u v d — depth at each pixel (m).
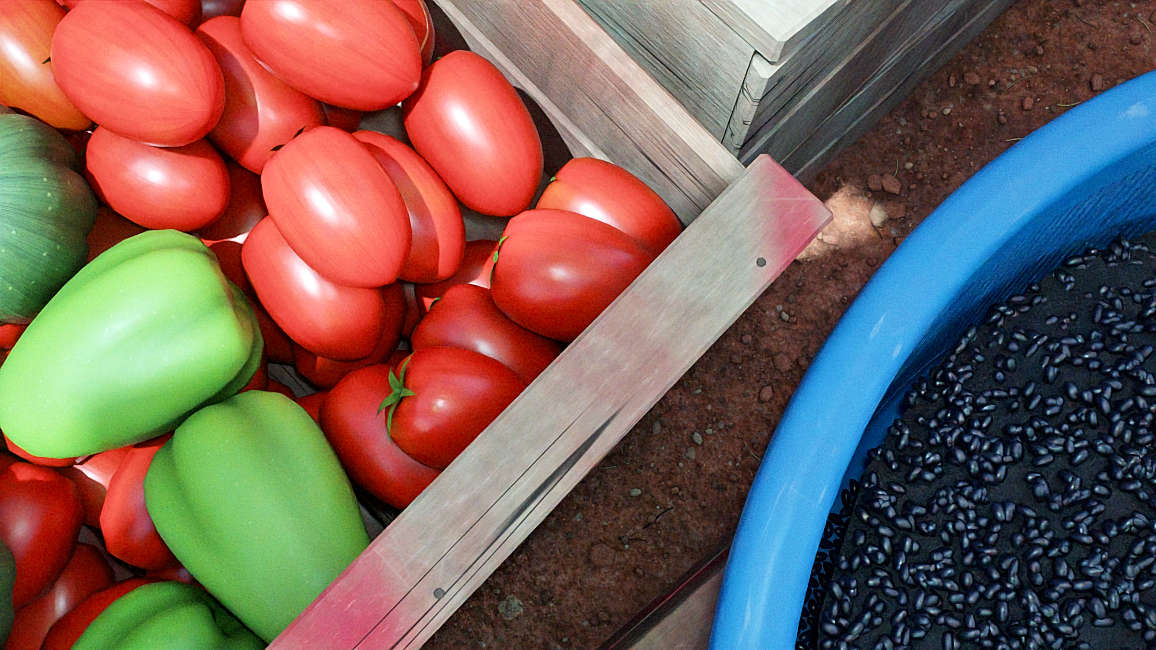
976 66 0.924
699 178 0.467
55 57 0.439
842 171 0.894
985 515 0.448
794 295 0.869
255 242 0.474
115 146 0.469
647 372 0.406
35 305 0.457
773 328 0.860
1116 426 0.456
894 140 0.903
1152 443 0.451
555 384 0.401
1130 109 0.431
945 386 0.489
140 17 0.430
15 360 0.442
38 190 0.440
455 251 0.489
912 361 0.513
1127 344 0.485
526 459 0.396
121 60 0.422
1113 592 0.420
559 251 0.443
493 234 0.632
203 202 0.475
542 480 0.395
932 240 0.417
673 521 0.821
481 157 0.483
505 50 0.532
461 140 0.482
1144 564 0.423
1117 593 0.419
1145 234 0.519
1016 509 0.446
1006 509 0.445
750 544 0.387
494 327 0.470
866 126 0.851
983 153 0.902
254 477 0.428
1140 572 0.426
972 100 0.915
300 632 0.377
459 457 0.394
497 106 0.483
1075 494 0.441
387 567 0.384
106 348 0.432
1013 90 0.918
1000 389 0.479
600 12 0.494
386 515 0.617
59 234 0.449
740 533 0.394
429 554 0.386
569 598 0.803
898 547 0.453
